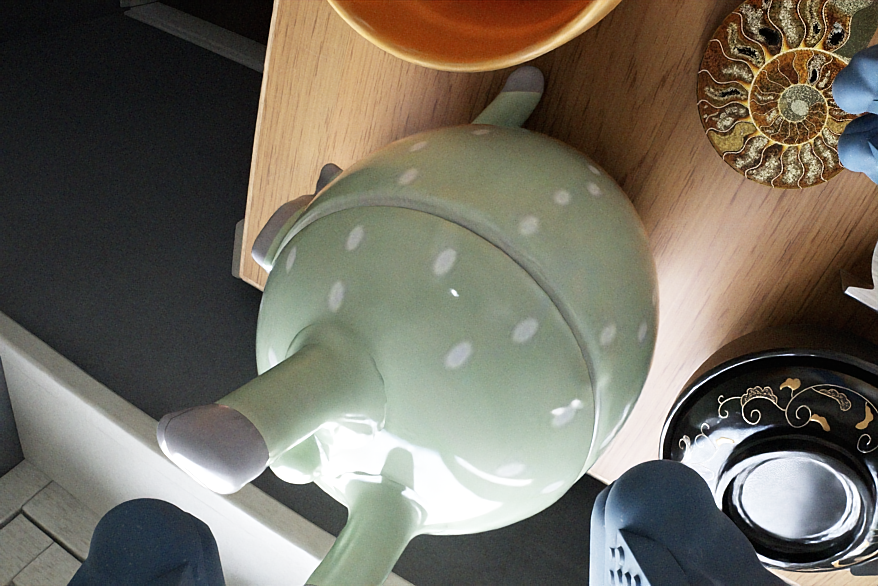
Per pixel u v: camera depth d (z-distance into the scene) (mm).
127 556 99
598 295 256
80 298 697
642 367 285
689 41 330
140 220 818
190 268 780
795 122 317
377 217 250
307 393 222
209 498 559
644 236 304
